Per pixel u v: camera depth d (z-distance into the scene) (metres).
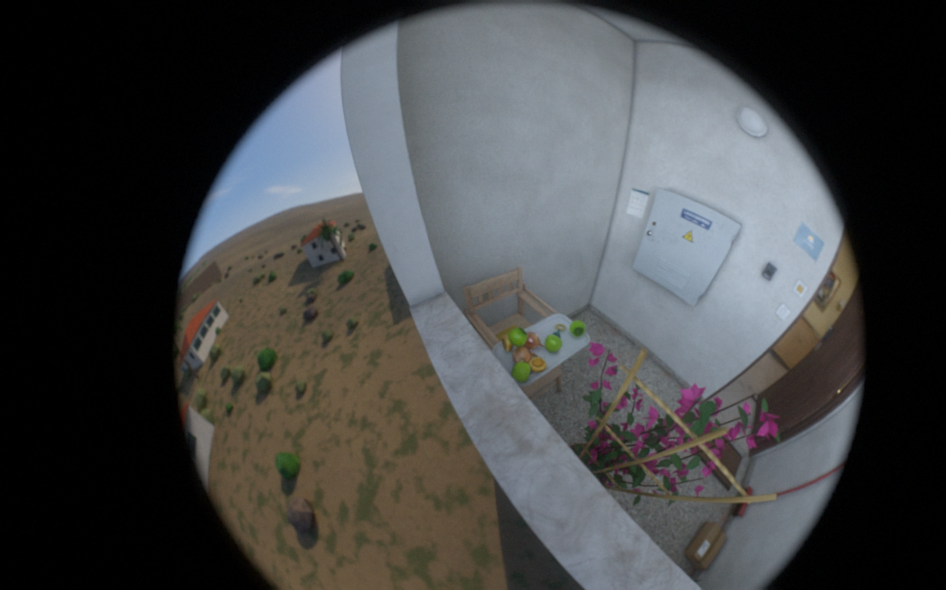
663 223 0.946
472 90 0.386
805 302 0.407
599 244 1.544
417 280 0.505
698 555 0.546
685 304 1.226
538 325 0.970
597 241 1.500
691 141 0.566
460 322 0.493
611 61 0.355
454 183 0.662
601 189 1.118
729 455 1.028
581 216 1.206
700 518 0.786
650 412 0.350
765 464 0.723
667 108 0.508
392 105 0.176
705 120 0.392
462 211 0.773
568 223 1.188
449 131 0.488
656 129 0.676
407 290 0.504
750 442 0.247
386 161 0.262
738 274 0.784
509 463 0.286
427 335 0.466
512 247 1.078
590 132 0.749
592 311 2.172
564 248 1.334
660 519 0.864
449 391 0.369
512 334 0.775
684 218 0.817
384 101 0.159
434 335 0.465
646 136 0.762
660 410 1.395
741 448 1.040
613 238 1.496
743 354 0.924
